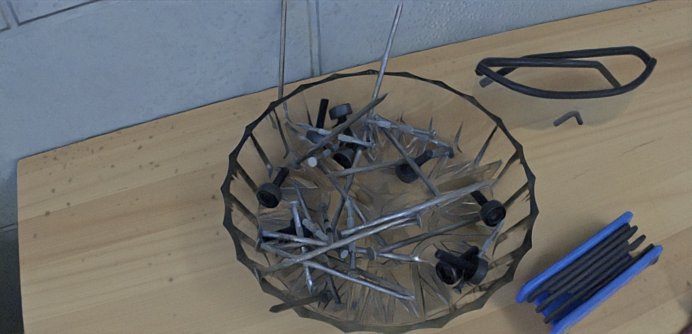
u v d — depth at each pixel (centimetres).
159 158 44.0
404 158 40.6
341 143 42.4
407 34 48.7
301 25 44.4
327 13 44.2
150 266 38.7
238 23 42.3
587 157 43.1
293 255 35.6
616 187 41.4
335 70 49.3
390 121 43.4
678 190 41.1
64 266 38.7
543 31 51.5
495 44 50.4
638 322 35.2
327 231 35.8
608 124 45.0
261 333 35.9
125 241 39.8
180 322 36.3
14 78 38.8
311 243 35.9
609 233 36.4
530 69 48.6
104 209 41.4
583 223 39.7
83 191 42.3
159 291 37.6
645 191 41.1
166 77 43.9
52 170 43.6
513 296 36.8
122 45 40.2
